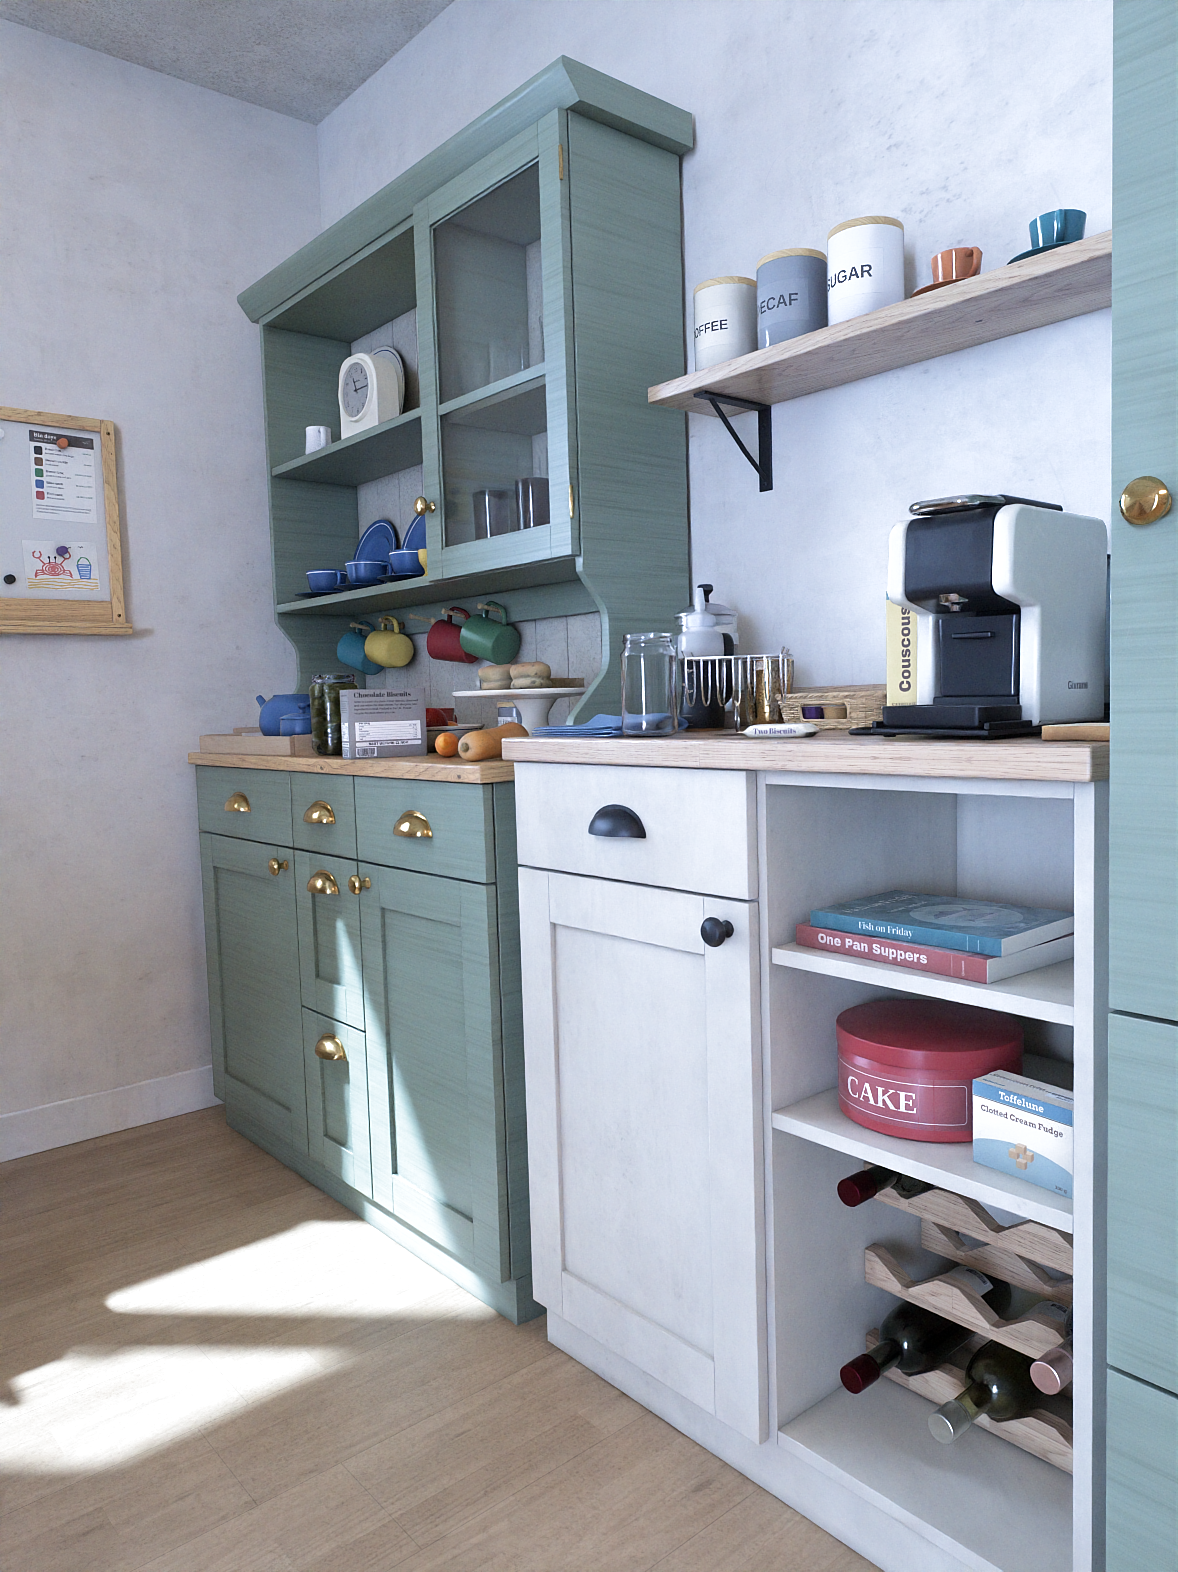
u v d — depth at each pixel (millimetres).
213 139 2581
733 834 1244
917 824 1426
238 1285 1822
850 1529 1219
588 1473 1354
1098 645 1163
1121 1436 875
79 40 2370
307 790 2032
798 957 1215
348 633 2593
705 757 1252
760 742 1189
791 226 1666
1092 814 950
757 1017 1251
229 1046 2431
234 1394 1531
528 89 1671
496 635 2143
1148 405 805
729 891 1255
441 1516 1290
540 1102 1562
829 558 1656
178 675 2573
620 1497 1312
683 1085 1347
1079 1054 974
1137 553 818
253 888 2271
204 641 2610
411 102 2420
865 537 1605
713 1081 1296
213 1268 1880
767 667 1578
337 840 1955
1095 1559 1004
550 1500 1310
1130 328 811
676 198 1807
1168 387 793
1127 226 807
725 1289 1305
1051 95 1355
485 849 1607
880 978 1134
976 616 1221
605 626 1750
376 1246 1939
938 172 1477
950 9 1447
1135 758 829
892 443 1560
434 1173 1796
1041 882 1401
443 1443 1417
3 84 2294
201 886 2626
